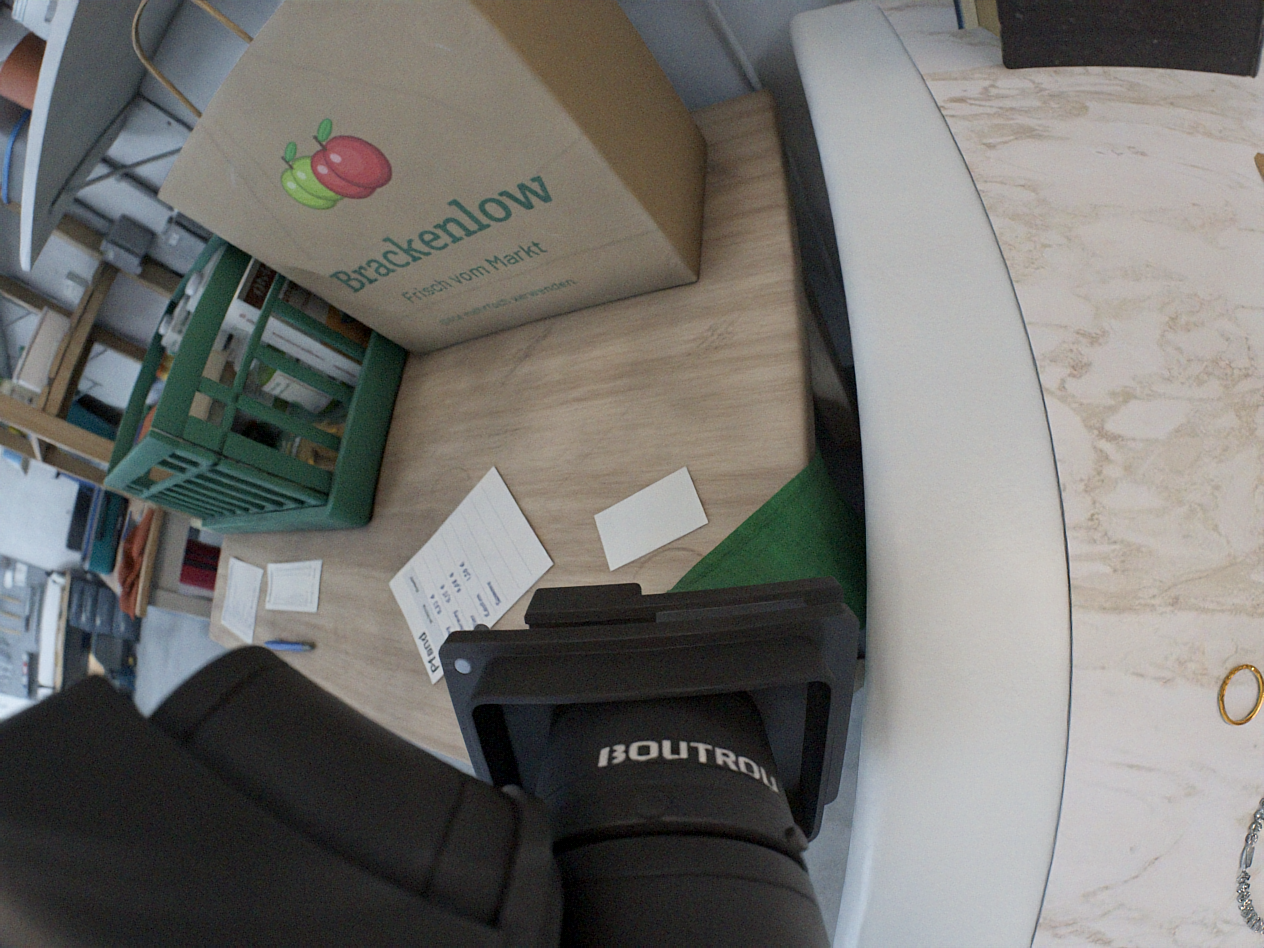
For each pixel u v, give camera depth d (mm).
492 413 441
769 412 321
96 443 583
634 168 305
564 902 61
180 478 411
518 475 403
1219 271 121
